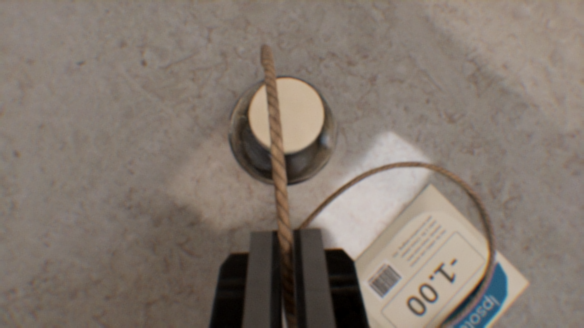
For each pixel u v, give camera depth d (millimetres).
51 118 263
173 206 263
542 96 280
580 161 279
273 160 111
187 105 268
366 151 272
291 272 112
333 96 273
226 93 269
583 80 282
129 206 262
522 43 281
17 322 254
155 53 269
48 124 262
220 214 265
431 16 279
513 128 278
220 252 263
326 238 267
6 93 262
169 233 262
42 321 255
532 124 278
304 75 273
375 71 275
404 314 260
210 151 267
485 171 275
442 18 280
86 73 266
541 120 279
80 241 259
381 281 261
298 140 167
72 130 263
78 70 265
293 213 267
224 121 268
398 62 276
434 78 277
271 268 100
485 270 264
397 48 277
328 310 88
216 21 272
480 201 269
